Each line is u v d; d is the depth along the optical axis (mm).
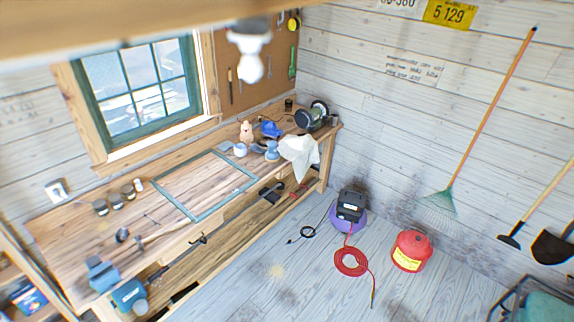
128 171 1955
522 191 2061
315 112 2607
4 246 1362
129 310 1998
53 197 1613
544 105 1771
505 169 2072
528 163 1961
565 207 1934
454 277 2538
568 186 1872
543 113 1791
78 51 465
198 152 2317
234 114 2473
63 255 1560
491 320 2259
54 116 1491
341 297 2355
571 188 1866
